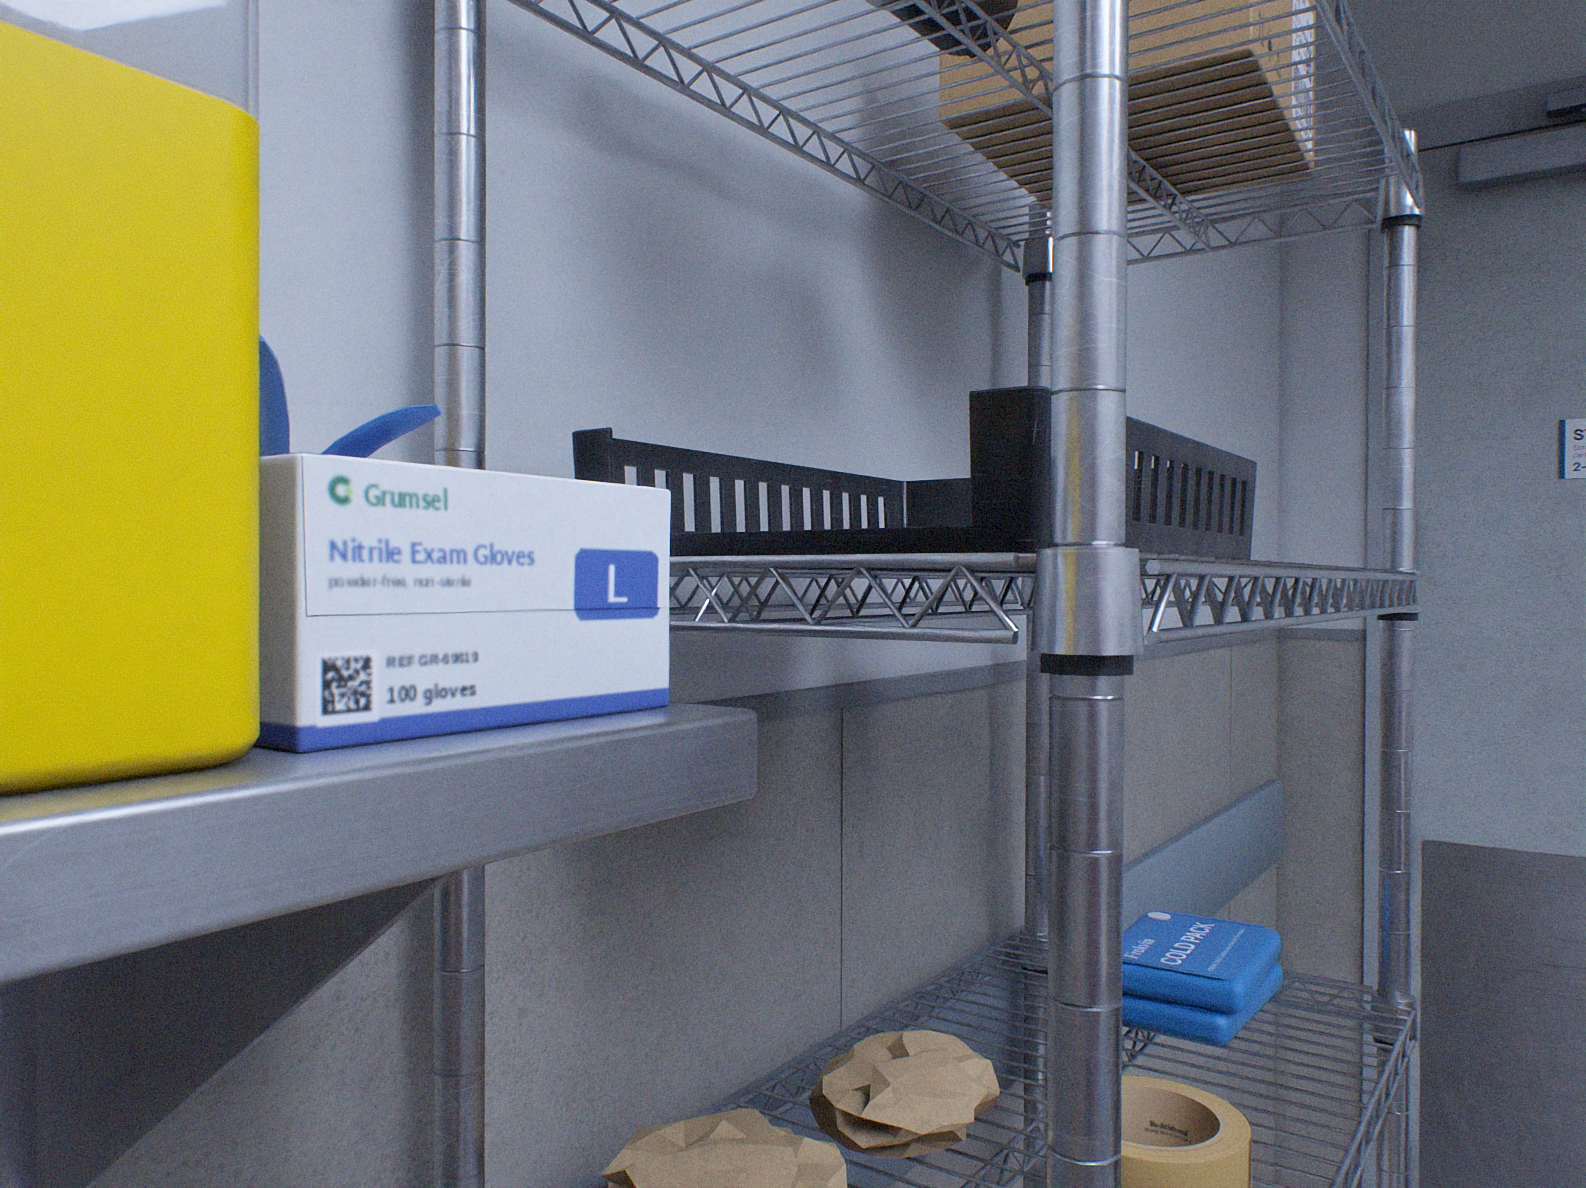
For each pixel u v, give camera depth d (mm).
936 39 739
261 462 270
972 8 677
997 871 1208
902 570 612
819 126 862
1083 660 379
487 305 652
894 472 1027
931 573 638
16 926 192
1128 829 1542
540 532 318
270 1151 548
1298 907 2230
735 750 350
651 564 354
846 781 962
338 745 270
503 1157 665
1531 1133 2009
